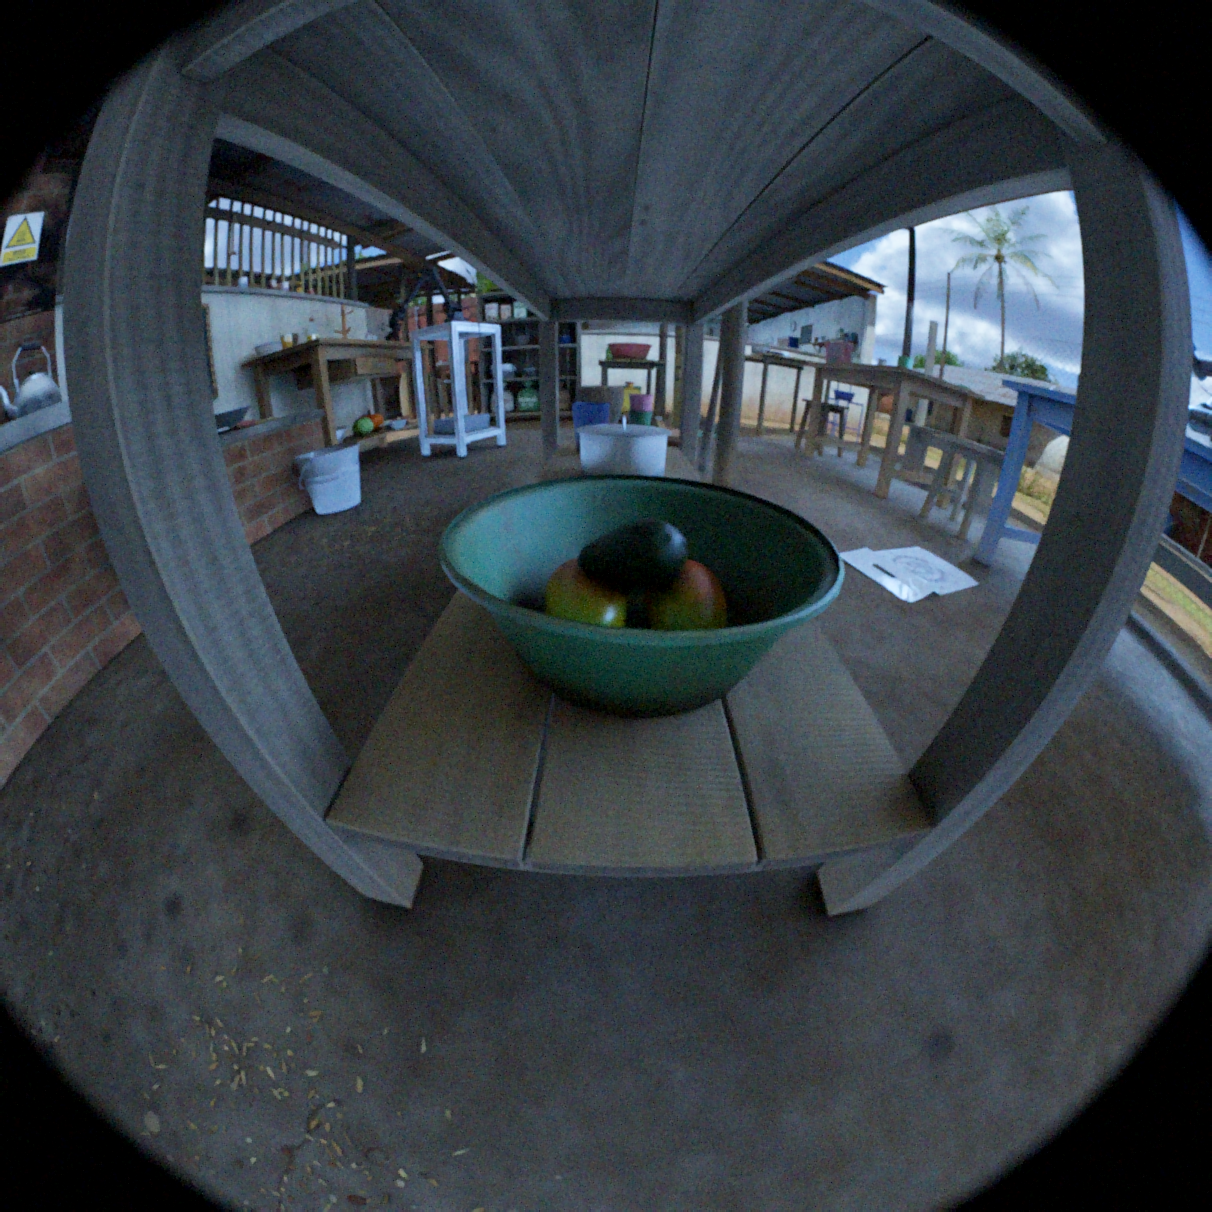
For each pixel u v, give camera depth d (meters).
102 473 0.095
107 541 0.114
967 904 0.279
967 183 0.106
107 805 0.325
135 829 0.317
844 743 0.291
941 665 0.677
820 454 2.875
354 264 2.299
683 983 0.284
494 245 0.549
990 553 1.116
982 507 1.310
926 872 0.336
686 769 0.283
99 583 0.594
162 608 0.133
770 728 0.313
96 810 0.306
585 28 0.084
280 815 0.241
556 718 0.328
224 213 0.971
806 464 2.475
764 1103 0.158
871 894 0.287
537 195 0.394
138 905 0.226
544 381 1.322
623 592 0.398
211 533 0.151
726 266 0.701
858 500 1.757
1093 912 0.161
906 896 0.317
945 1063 0.123
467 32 0.077
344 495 1.526
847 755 0.280
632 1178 0.104
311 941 0.285
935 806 0.218
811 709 0.328
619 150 0.274
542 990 0.281
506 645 0.412
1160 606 0.888
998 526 1.054
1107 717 0.442
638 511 0.512
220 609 0.161
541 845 0.232
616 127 0.227
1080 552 0.116
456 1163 0.107
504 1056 0.218
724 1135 0.135
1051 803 0.346
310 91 0.083
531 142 0.253
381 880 0.298
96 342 0.063
